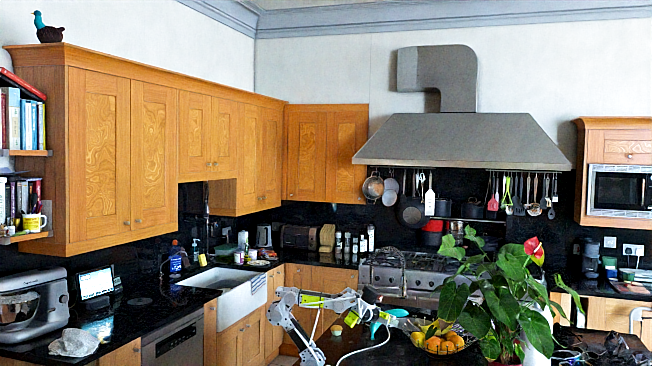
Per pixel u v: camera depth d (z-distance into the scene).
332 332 2.563
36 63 2.486
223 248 4.354
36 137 2.432
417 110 4.561
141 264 3.520
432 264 4.162
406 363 2.241
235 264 4.094
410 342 2.492
